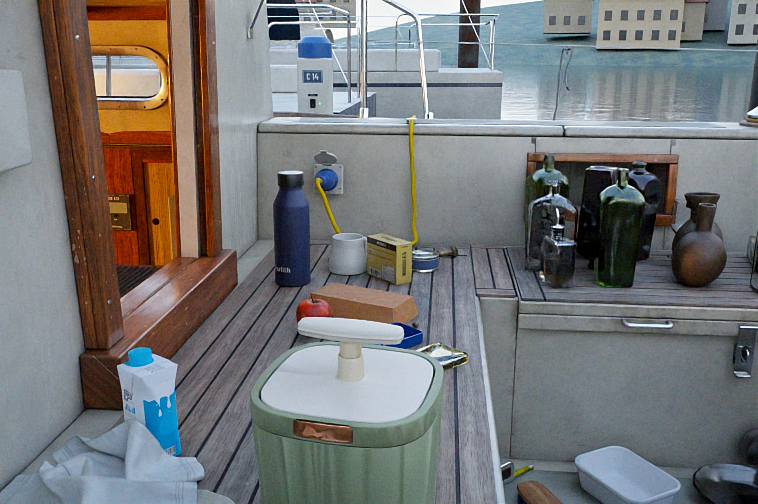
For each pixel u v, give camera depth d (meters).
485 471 1.001
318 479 0.714
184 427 1.116
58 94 1.057
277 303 1.671
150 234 2.525
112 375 1.165
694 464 1.797
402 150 2.195
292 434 0.706
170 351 1.374
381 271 1.841
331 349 0.845
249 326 1.529
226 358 1.369
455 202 2.205
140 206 2.497
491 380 1.790
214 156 1.695
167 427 1.005
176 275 1.594
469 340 1.459
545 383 1.779
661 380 1.750
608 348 1.742
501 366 1.778
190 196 1.698
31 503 0.931
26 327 1.017
